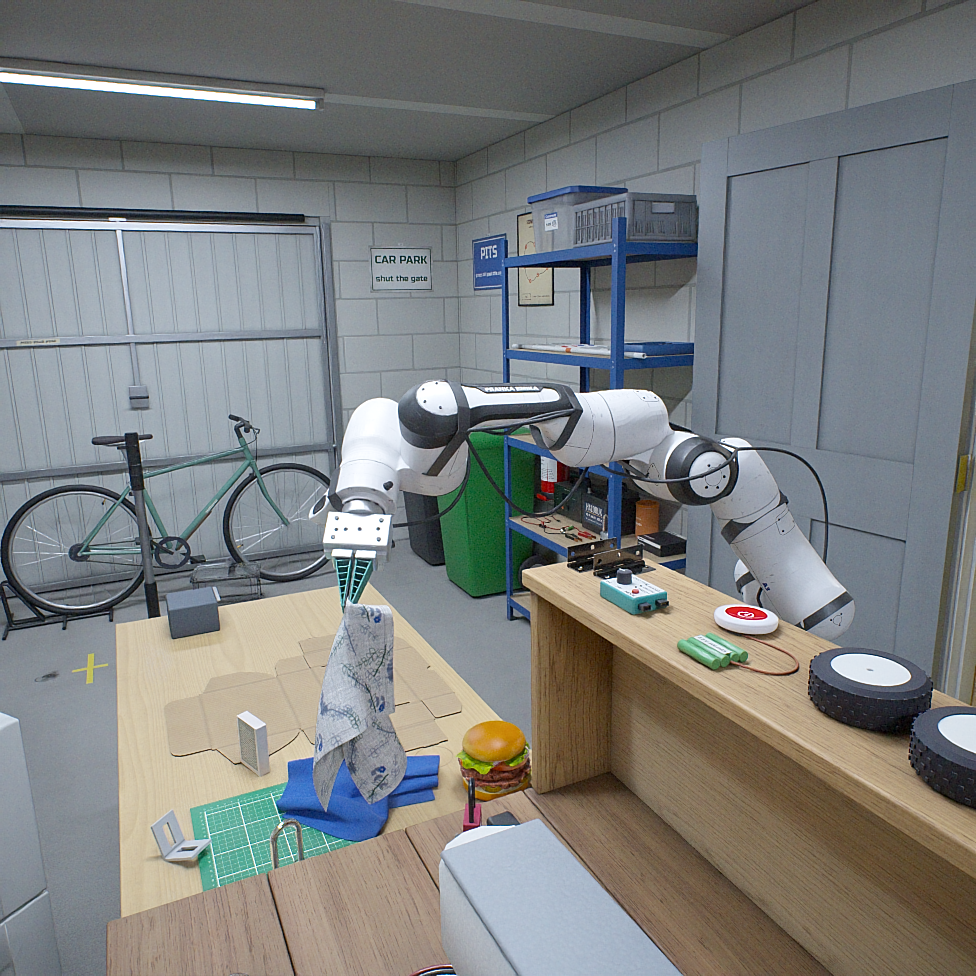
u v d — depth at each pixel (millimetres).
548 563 4175
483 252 4596
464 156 4669
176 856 1082
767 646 712
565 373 3923
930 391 2070
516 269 4266
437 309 4971
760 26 2560
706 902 805
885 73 2181
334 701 922
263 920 794
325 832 1132
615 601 815
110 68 2848
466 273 4859
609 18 2463
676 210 2785
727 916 787
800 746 557
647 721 940
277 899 822
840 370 2289
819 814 707
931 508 2112
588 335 3689
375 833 1121
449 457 1041
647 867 857
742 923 777
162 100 3301
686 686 669
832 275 2268
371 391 4886
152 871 1066
